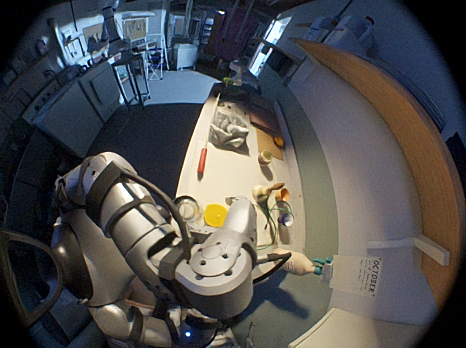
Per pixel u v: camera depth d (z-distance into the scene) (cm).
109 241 13.0
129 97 134.5
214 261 5.9
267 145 61.2
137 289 65.0
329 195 35.3
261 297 52.6
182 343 6.6
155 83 165.4
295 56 49.0
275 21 64.7
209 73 238.2
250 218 12.6
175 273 5.4
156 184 113.5
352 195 25.0
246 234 10.5
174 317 52.9
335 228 29.1
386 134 10.8
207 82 214.0
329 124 36.1
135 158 112.6
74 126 47.7
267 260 9.0
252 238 11.2
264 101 76.8
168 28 109.2
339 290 16.0
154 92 155.7
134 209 7.2
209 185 42.6
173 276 5.2
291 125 64.6
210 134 50.8
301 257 28.0
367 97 13.2
